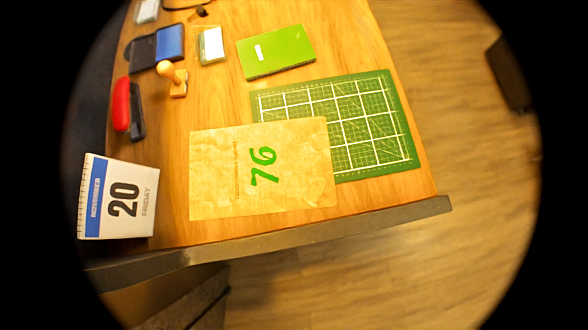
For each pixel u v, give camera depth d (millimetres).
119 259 273
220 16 477
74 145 328
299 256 1071
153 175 383
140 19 471
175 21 480
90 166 275
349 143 397
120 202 319
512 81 1085
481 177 1127
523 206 1080
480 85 1253
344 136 401
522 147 1157
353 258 1061
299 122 407
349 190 381
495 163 1142
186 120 420
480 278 1010
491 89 1246
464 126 1195
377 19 1375
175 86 419
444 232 1072
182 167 399
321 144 397
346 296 1023
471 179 1127
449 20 1373
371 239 1079
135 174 348
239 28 466
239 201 381
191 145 406
